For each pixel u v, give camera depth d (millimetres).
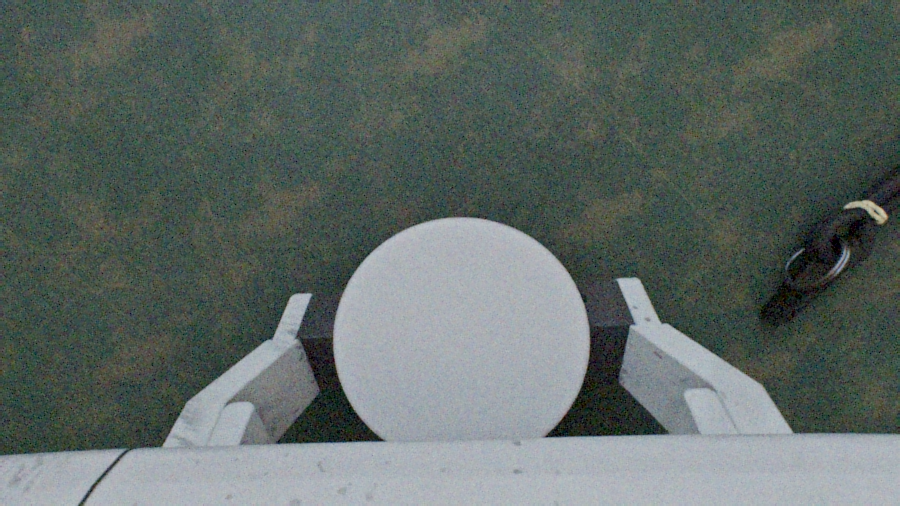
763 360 127
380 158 123
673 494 61
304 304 111
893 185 112
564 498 61
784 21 116
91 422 134
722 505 59
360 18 118
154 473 70
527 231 124
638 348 97
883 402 128
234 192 125
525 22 118
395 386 99
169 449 74
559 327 96
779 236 123
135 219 126
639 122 120
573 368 97
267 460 70
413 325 97
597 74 119
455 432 100
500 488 63
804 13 116
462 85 120
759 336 127
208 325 130
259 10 119
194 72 121
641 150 121
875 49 117
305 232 126
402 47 119
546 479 64
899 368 127
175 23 120
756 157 121
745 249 124
